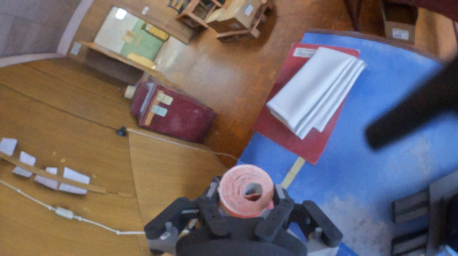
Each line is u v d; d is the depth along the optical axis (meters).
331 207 0.266
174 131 1.719
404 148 0.184
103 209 0.503
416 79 0.174
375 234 0.175
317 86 0.311
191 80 2.786
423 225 0.099
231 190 0.173
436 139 0.125
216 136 1.822
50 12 1.190
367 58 0.277
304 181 0.331
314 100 0.309
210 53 2.600
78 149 0.699
